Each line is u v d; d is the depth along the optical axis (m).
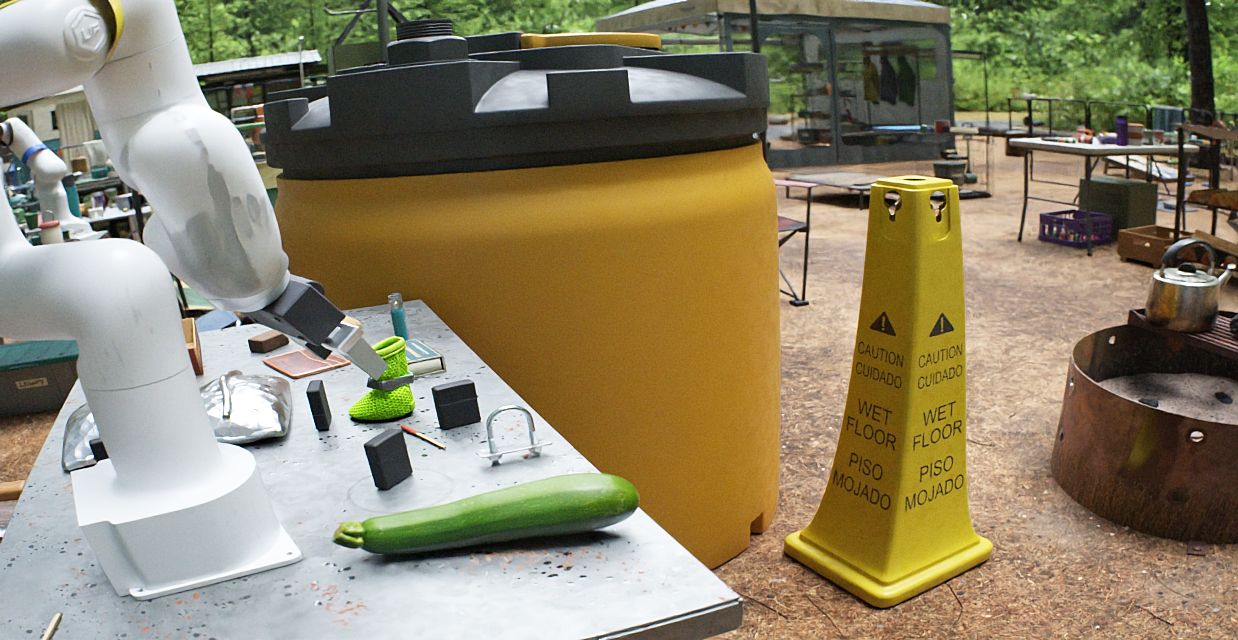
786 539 1.656
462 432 0.766
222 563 0.508
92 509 0.476
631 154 1.297
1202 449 1.426
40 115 8.476
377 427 0.784
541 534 0.553
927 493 1.452
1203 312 1.823
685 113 1.295
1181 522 1.489
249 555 0.525
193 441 0.507
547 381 1.344
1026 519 1.697
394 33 21.622
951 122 9.412
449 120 1.186
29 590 0.469
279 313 0.625
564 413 1.369
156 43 0.460
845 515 1.542
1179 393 1.968
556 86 1.184
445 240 1.256
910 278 1.310
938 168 7.166
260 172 3.177
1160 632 1.208
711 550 1.601
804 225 3.421
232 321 2.335
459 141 1.205
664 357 1.395
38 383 2.571
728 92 1.366
